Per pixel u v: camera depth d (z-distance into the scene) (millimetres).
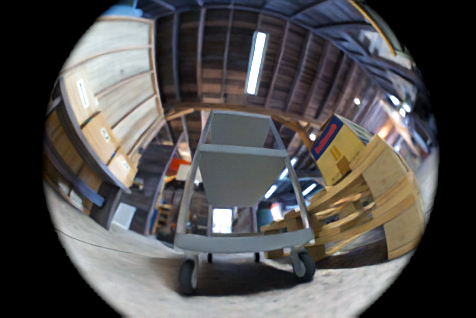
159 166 2352
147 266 200
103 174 501
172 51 1567
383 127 2822
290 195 7234
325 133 359
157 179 2115
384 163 117
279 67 2191
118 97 788
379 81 1277
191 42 1629
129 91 951
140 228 1334
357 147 220
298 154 4242
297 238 236
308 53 1790
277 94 2756
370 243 157
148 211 1606
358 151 216
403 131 1617
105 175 509
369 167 159
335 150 310
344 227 210
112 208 496
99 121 381
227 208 6170
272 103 2960
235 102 2935
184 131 3287
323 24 791
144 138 1458
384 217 88
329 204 359
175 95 2613
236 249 211
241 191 677
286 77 2374
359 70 1650
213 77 2381
